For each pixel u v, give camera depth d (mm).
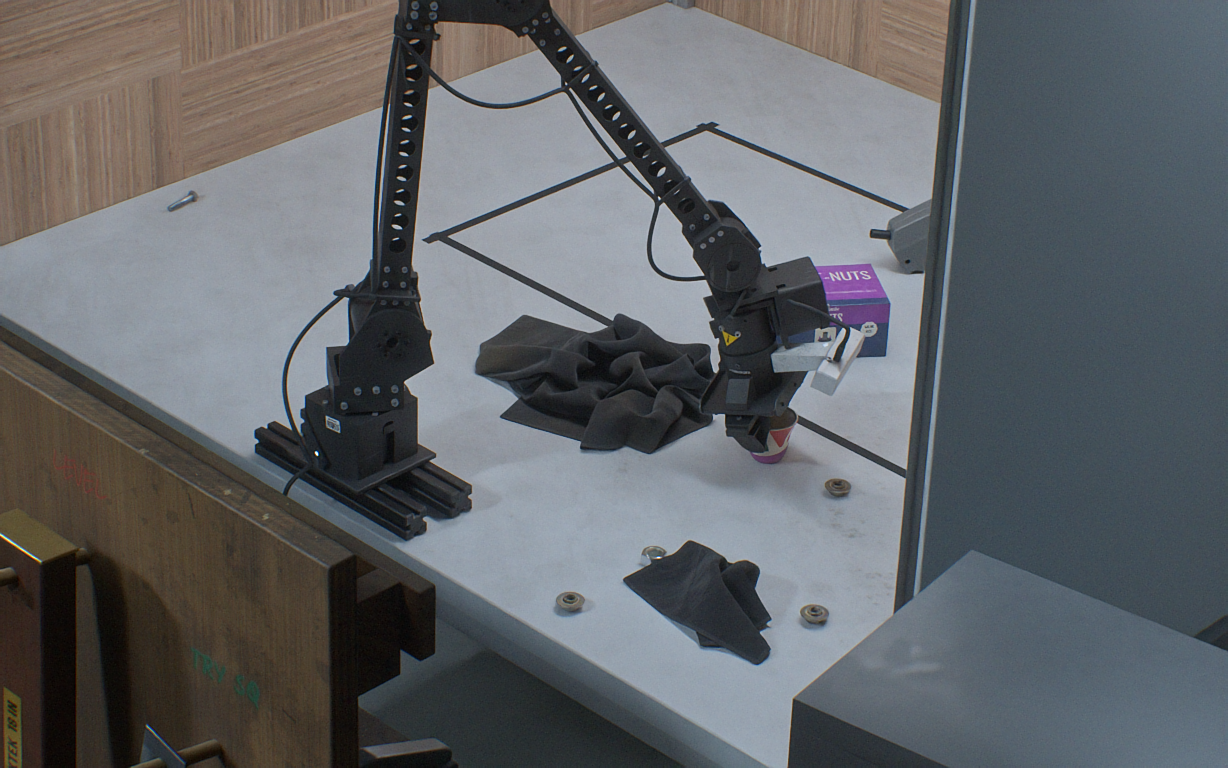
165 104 3703
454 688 3659
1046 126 2400
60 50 3550
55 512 1644
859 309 3387
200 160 3780
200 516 1539
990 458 2524
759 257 3068
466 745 3557
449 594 2996
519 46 4145
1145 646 2266
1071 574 2705
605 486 3151
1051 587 2333
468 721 3600
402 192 3008
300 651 1513
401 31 2885
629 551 3041
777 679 2851
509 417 3268
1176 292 2660
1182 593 2886
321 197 3736
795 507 3127
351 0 3874
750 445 3163
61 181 3624
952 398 2444
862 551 3056
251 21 3759
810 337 3394
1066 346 2550
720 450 3225
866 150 3916
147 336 3404
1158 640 2273
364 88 3950
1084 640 2270
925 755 2134
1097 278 2548
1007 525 2586
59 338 3393
